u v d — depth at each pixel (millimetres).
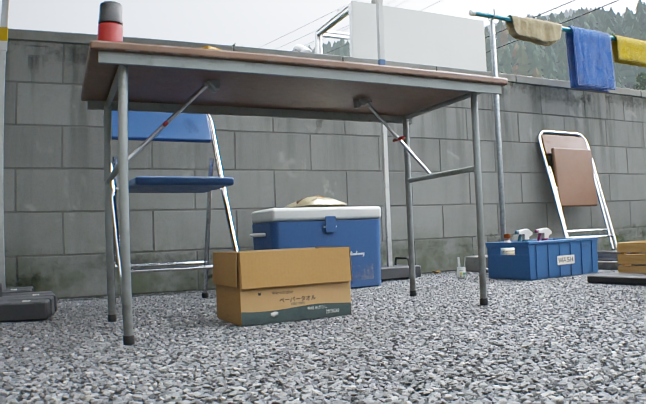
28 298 2036
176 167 3004
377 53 3774
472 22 4144
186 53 1517
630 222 4576
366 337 1472
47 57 2731
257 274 1746
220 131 3130
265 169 3233
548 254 2895
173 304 2386
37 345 1446
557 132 4242
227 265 1791
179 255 2983
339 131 3456
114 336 1589
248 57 1596
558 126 4272
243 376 1094
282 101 2107
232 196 3135
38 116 2699
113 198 2224
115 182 2339
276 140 3271
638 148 4677
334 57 3461
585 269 3024
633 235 4578
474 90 1964
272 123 3270
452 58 4043
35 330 1694
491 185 3951
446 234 3758
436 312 1891
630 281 2375
